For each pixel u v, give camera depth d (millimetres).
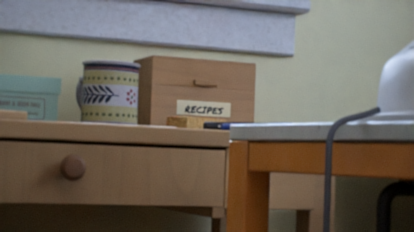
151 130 1184
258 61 1684
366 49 1768
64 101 1550
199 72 1474
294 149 885
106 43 1580
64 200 1142
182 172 1200
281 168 900
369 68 1769
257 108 1680
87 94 1363
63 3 1539
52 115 1378
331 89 1737
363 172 806
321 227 1292
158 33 1599
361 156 809
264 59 1688
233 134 966
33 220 1526
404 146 768
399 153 772
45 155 1135
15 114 1161
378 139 791
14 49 1522
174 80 1458
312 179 1271
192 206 1282
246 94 1503
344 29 1751
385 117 838
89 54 1568
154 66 1446
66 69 1553
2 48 1515
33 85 1366
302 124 875
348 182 1745
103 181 1161
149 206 1600
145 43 1596
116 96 1352
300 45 1716
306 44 1721
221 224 1572
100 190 1159
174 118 1363
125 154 1172
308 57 1721
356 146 815
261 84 1685
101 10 1563
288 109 1703
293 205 1259
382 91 881
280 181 1253
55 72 1546
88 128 1153
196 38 1624
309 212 1287
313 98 1723
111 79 1351
